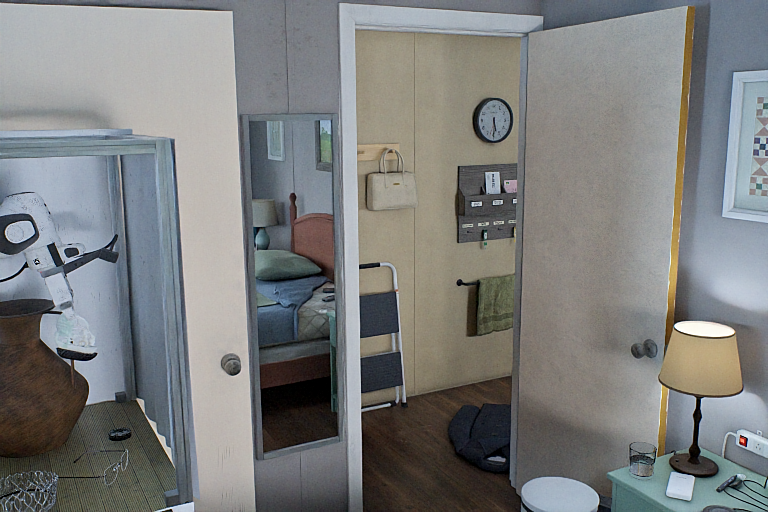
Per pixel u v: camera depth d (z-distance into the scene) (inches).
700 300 95.96
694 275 96.41
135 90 86.79
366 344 170.62
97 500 66.96
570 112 109.08
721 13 89.16
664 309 95.69
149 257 76.33
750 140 87.13
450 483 136.35
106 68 85.33
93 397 89.78
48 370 75.72
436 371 181.16
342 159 105.37
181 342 63.60
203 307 94.07
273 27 98.13
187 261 92.36
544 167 115.90
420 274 174.29
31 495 67.97
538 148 116.86
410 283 173.41
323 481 113.46
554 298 116.56
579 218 109.37
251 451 99.76
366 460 145.80
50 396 74.28
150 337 81.63
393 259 170.18
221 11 88.43
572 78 108.00
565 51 108.88
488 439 148.91
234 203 93.03
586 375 111.12
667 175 93.22
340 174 106.19
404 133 166.04
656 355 97.70
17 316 72.88
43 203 67.82
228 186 92.40
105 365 89.85
